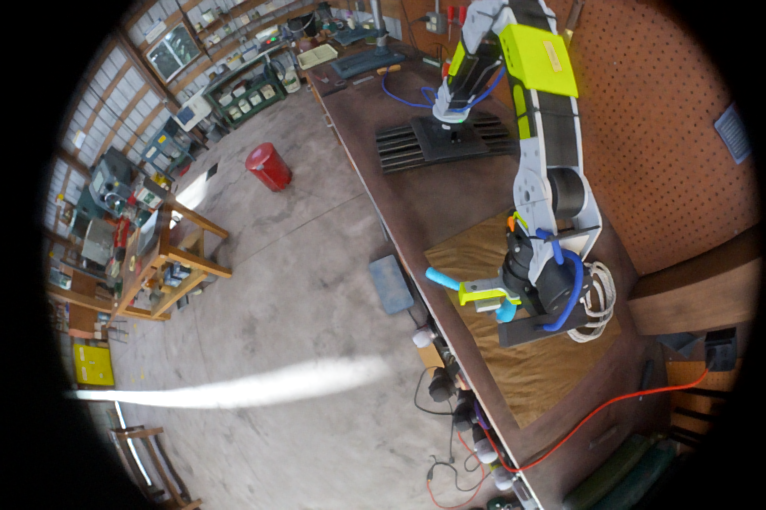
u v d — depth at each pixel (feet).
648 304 0.974
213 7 2.654
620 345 1.112
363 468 3.018
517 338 0.648
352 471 2.978
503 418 1.092
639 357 1.006
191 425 3.052
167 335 4.280
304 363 4.040
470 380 1.246
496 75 1.982
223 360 4.045
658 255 1.001
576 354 1.174
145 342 4.119
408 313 4.322
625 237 1.376
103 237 2.405
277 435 3.314
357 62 2.666
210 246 5.360
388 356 4.031
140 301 4.845
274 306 4.549
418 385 3.745
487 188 1.742
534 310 0.713
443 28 2.034
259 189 5.910
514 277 0.817
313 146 6.308
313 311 4.462
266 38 5.108
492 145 1.746
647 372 0.859
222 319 4.475
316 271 4.791
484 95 1.115
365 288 4.575
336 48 3.451
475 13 0.490
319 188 5.632
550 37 0.363
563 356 1.190
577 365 1.139
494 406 1.140
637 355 1.022
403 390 3.745
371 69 2.680
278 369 3.989
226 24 3.666
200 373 3.854
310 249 5.001
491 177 1.780
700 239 0.508
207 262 4.055
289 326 4.361
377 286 4.310
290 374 3.946
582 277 0.457
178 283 3.865
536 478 0.791
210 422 3.237
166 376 3.669
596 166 1.441
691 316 0.493
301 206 5.477
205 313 4.555
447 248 1.575
